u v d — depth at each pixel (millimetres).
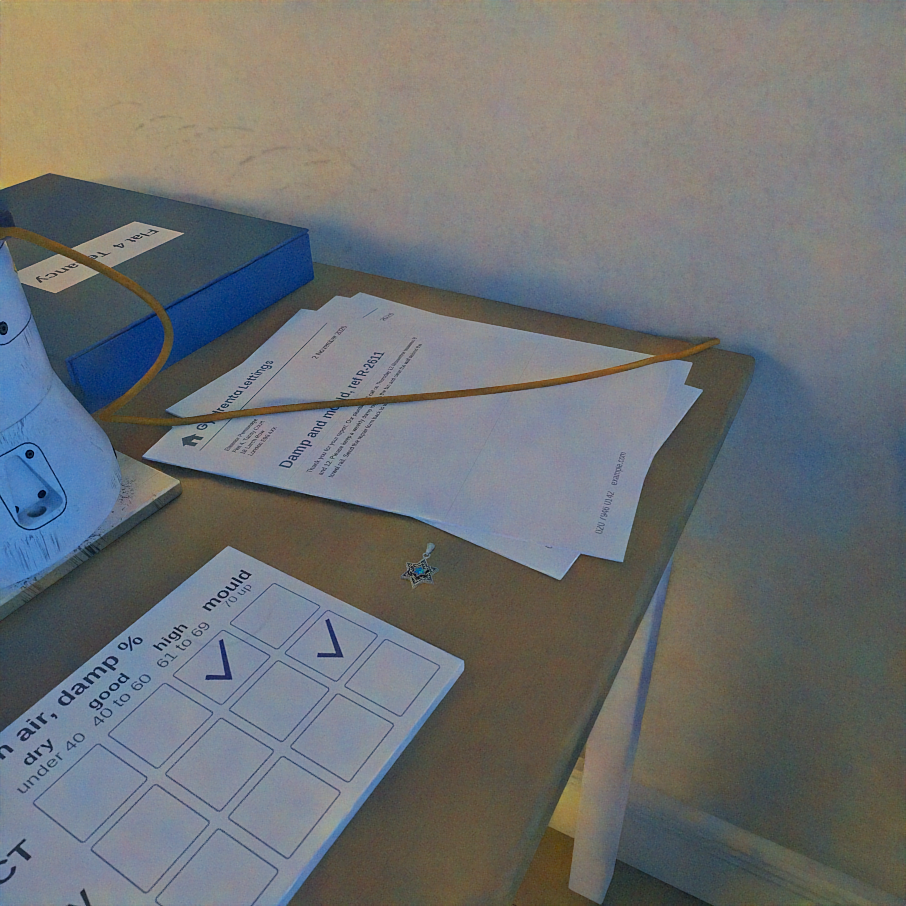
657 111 550
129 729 344
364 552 438
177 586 421
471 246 677
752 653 769
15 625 402
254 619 392
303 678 364
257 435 520
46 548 415
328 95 665
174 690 360
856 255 538
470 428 521
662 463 495
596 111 569
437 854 306
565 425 521
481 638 389
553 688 365
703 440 513
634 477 477
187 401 557
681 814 931
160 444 514
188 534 453
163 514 467
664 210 583
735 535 706
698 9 506
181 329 601
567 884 1018
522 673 372
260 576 416
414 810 320
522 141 607
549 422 524
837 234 537
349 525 456
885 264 533
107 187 791
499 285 684
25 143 875
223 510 469
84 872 296
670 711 869
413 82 623
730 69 515
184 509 470
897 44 468
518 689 365
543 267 655
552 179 611
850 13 470
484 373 575
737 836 909
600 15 535
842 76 489
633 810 971
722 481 683
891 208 514
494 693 363
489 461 493
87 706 354
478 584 417
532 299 676
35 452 407
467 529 446
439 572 425
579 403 541
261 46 670
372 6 606
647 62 536
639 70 541
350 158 687
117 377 562
